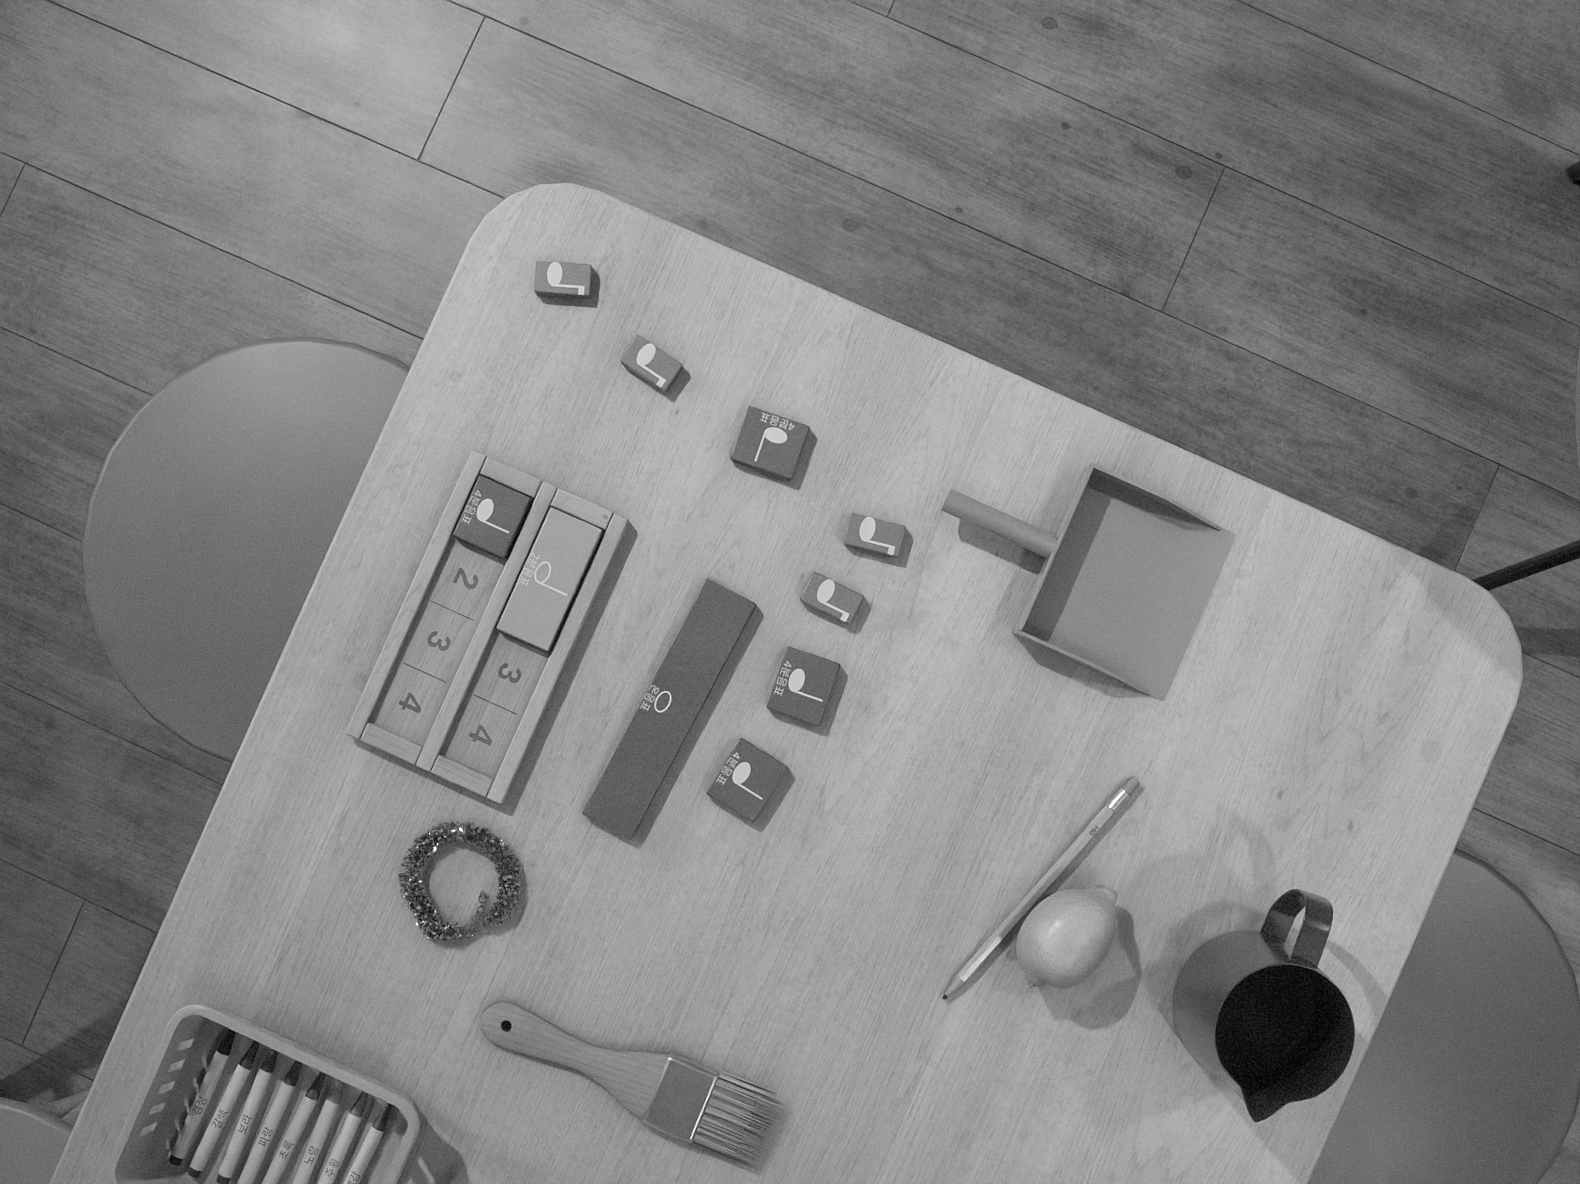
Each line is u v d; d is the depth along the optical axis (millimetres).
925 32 1774
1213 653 1192
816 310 1201
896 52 1773
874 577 1195
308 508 1430
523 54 1776
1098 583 1192
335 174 1773
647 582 1196
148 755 1754
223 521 1430
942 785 1190
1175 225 1765
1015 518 1169
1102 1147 1181
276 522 1430
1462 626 1191
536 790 1192
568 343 1202
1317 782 1188
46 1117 1418
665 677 1184
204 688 1426
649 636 1195
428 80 1775
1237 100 1769
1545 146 1766
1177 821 1188
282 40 1778
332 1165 1172
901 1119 1182
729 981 1186
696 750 1192
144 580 1429
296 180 1773
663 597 1195
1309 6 1772
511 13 1777
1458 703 1189
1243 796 1188
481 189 1771
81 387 1767
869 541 1186
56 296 1771
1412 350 1760
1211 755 1189
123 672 1427
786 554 1196
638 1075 1173
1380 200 1765
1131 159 1768
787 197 1769
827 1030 1185
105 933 1748
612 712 1193
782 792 1190
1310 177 1766
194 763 1754
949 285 1765
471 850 1190
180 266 1771
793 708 1182
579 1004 1186
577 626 1183
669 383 1190
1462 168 1766
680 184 1770
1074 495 1187
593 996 1187
